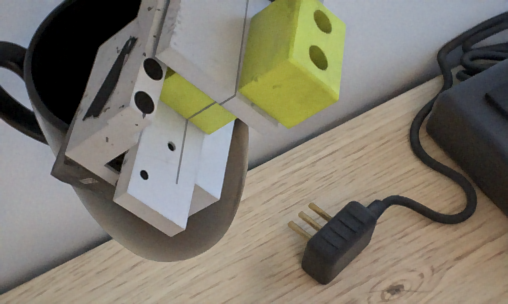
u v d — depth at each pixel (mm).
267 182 603
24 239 541
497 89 603
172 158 265
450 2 645
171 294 548
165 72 262
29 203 520
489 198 613
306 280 563
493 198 602
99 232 584
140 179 253
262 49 266
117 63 272
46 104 375
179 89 266
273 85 260
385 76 664
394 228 592
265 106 267
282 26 264
